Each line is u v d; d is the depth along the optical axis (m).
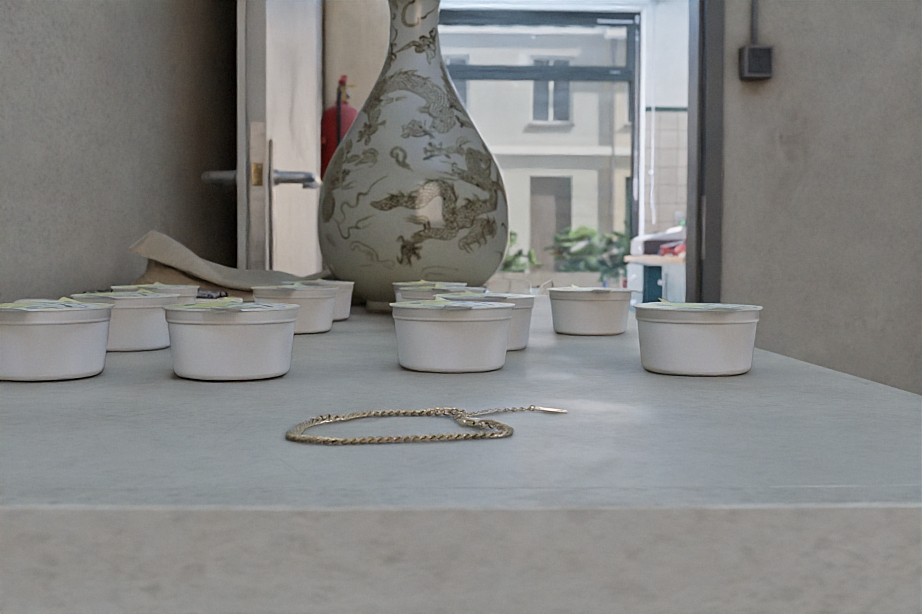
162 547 0.226
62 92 1.106
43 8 1.049
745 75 2.473
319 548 0.227
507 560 0.229
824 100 2.531
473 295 0.593
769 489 0.244
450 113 0.959
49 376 0.438
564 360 0.545
